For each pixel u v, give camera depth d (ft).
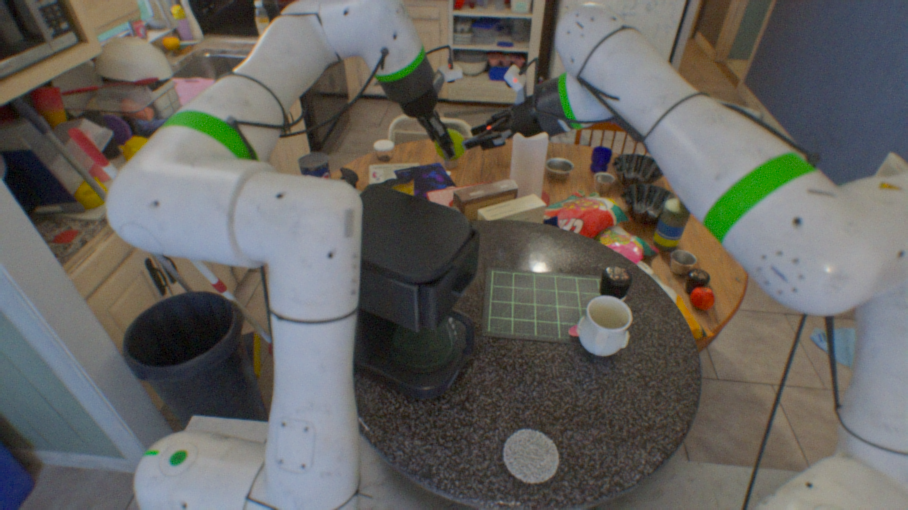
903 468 2.178
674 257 5.528
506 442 2.820
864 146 10.184
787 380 7.433
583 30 2.339
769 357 7.754
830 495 2.158
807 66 12.298
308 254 1.743
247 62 2.377
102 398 5.190
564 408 3.032
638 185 6.334
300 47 2.530
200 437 2.348
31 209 5.035
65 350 4.690
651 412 3.019
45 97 6.020
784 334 8.115
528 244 4.235
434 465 2.750
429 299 2.461
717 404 7.104
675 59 13.133
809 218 1.672
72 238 5.066
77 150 5.371
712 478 3.039
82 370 4.895
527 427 2.932
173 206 1.745
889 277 1.662
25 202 5.187
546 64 15.126
